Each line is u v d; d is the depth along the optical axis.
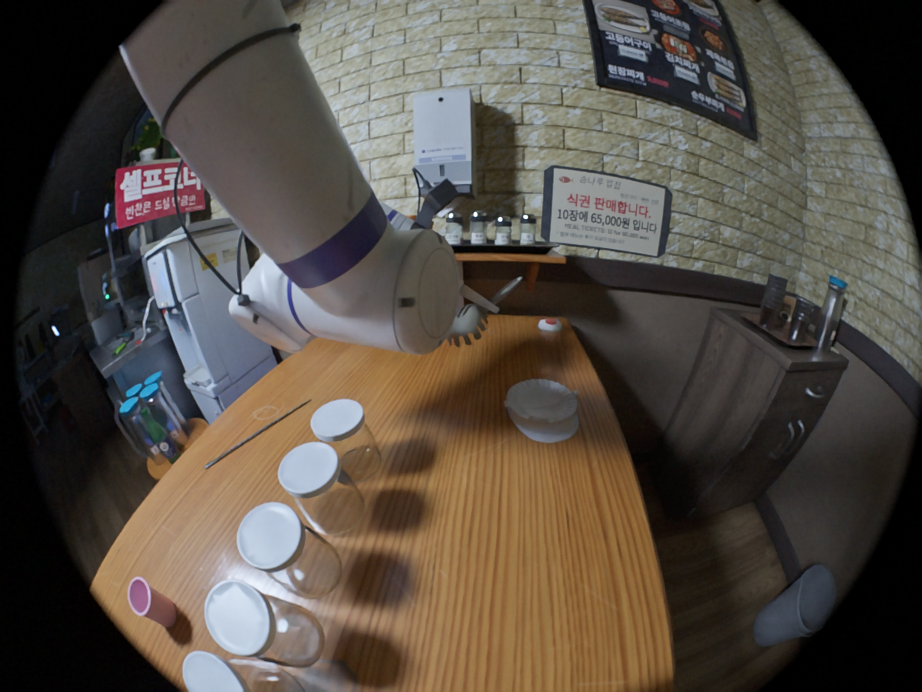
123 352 0.421
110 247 0.484
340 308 0.173
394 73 0.513
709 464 0.585
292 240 0.118
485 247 0.551
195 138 0.052
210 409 0.709
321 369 0.509
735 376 0.537
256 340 0.879
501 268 0.732
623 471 0.274
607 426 0.350
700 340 0.745
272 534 0.131
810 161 0.279
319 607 0.132
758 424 0.417
